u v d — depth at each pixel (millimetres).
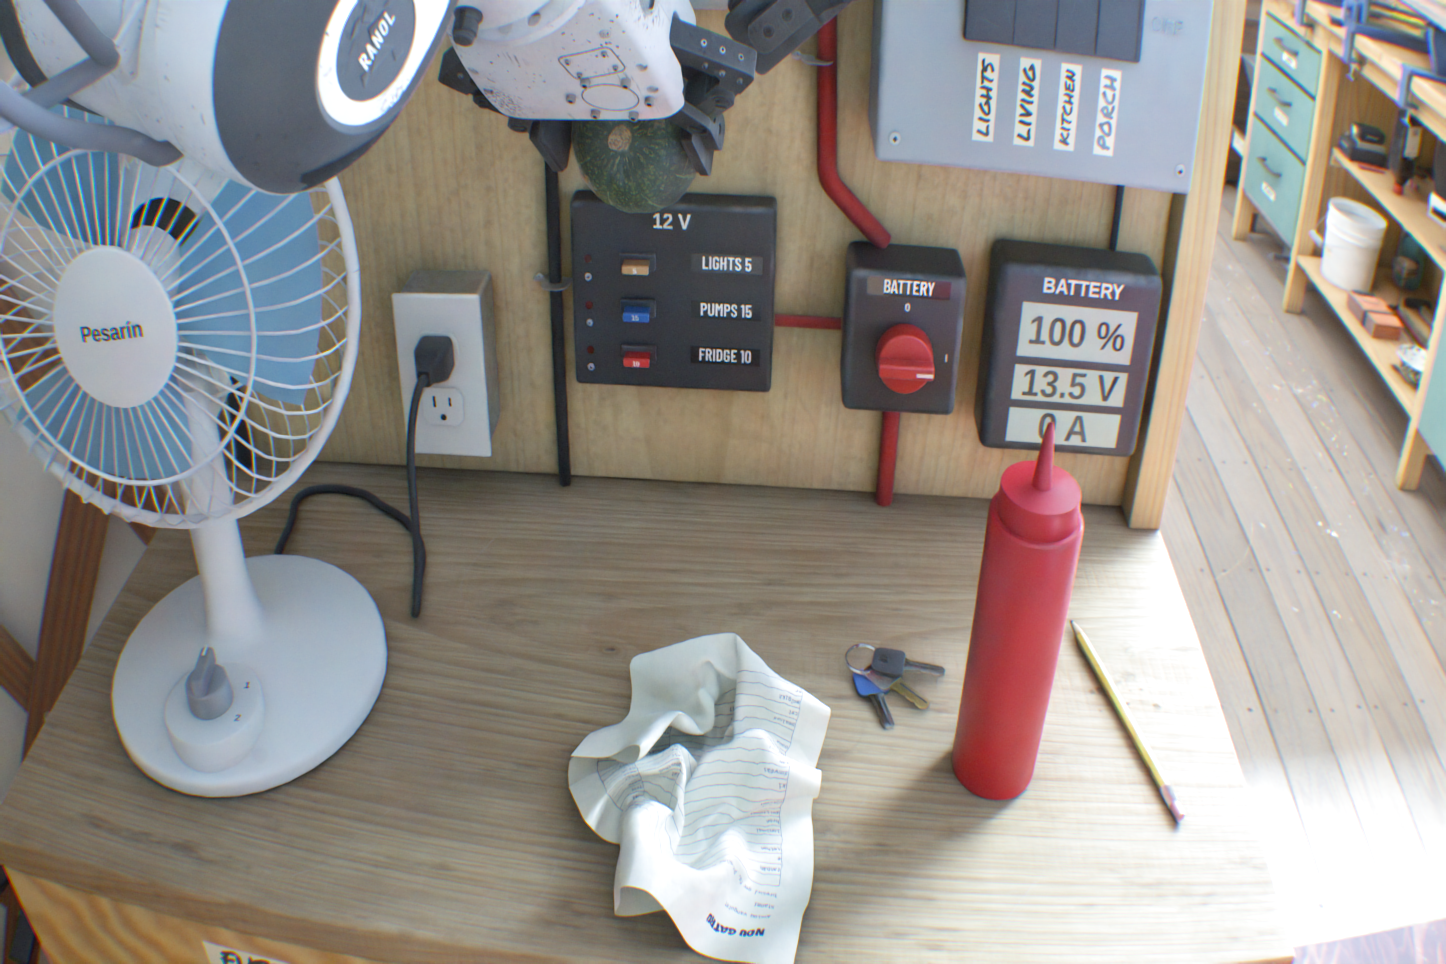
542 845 641
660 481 924
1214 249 3789
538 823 654
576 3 425
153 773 649
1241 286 3556
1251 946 571
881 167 790
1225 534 2477
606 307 828
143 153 296
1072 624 785
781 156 792
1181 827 645
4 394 581
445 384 837
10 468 992
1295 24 3223
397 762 685
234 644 696
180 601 756
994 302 789
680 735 710
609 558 847
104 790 645
